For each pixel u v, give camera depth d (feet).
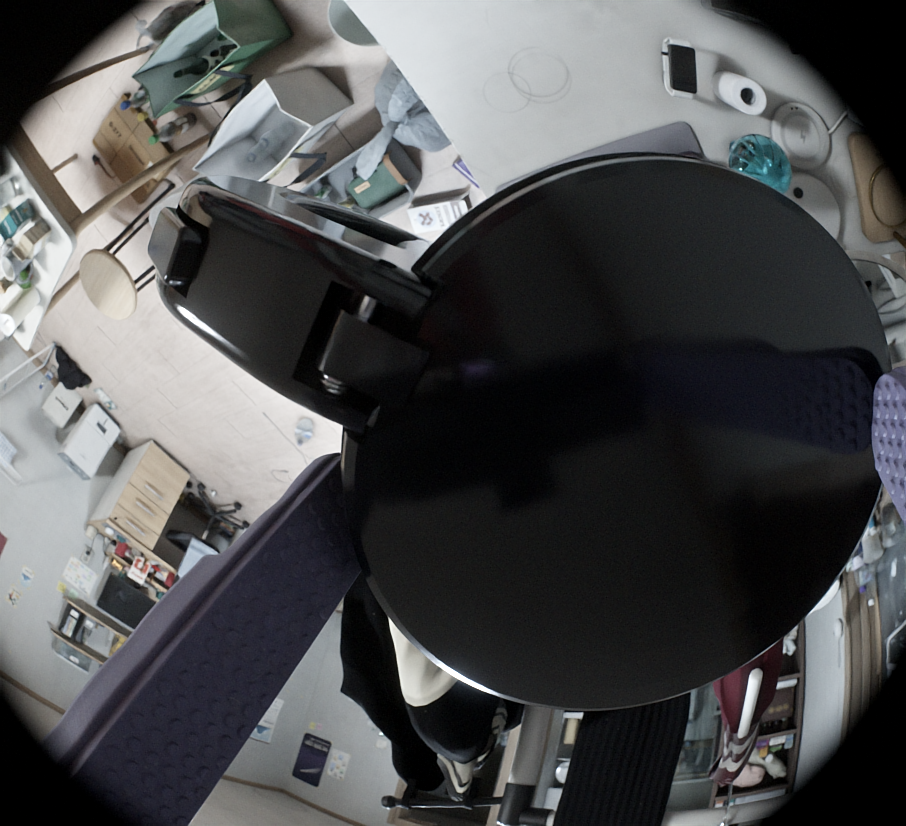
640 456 0.239
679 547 0.256
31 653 6.468
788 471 0.233
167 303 0.265
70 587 8.134
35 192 2.134
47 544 7.891
